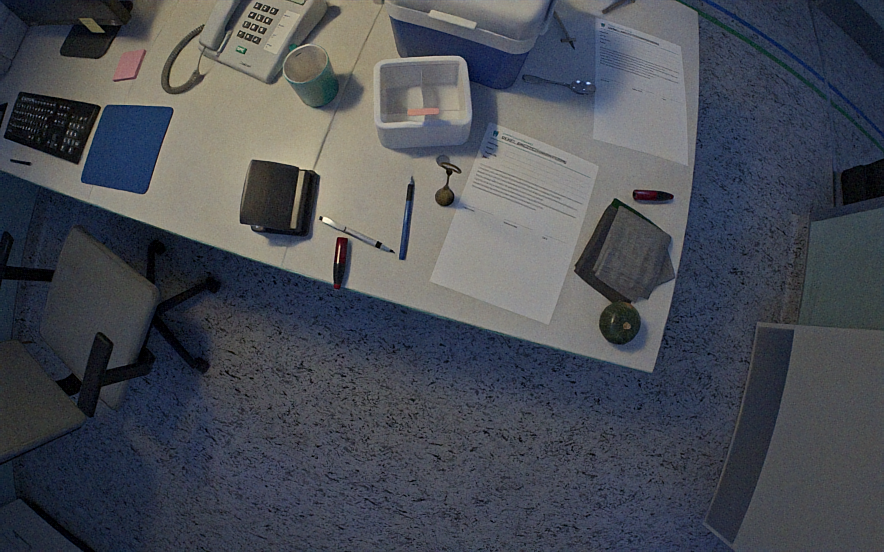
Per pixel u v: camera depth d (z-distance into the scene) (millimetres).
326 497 1338
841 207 1101
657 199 636
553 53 665
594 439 1354
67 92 662
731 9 1465
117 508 1318
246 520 1328
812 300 1212
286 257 643
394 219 647
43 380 770
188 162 651
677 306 1381
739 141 1421
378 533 1331
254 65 632
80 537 1299
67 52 654
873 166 1172
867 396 710
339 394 1360
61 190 648
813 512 767
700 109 1426
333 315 1374
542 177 650
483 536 1332
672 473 1345
